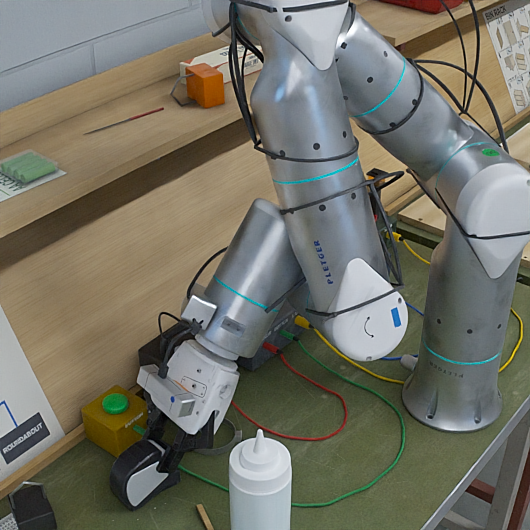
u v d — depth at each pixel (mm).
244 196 1571
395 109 1057
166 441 1281
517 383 1389
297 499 1188
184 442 1145
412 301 1579
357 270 1003
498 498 1832
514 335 1495
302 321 1448
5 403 1215
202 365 1130
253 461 925
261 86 937
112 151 1170
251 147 1591
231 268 1100
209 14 991
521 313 1550
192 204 1485
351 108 1063
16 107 1179
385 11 1735
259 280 1091
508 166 1082
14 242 1243
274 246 1084
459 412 1286
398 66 1042
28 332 1250
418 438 1287
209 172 1516
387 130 1079
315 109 929
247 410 1338
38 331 1262
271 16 884
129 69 1327
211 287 1119
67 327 1297
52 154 1165
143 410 1247
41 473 1222
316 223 982
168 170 1452
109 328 1350
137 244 1398
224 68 1362
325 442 1281
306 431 1300
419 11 1742
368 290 1008
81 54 1281
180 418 1139
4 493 1180
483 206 1069
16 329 1236
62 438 1260
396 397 1363
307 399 1360
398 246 1737
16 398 1228
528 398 1359
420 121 1076
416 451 1264
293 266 1102
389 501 1184
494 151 1116
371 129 1091
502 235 1098
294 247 1026
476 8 1821
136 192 1403
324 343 1477
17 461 1221
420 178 1210
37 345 1259
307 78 916
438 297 1208
